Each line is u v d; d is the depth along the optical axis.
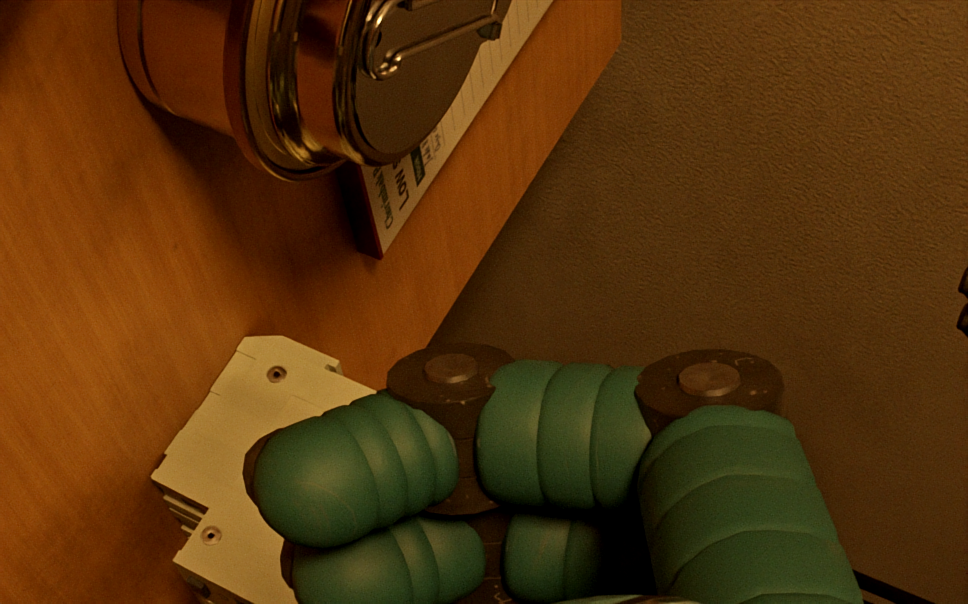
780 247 0.642
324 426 0.122
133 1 0.245
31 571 0.294
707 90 0.581
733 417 0.115
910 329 0.641
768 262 0.655
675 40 0.566
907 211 0.579
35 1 0.228
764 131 0.584
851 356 0.682
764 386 0.119
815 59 0.536
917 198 0.569
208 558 0.315
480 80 0.402
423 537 0.132
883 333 0.654
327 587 0.128
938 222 0.574
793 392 0.733
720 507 0.103
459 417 0.124
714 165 0.618
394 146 0.265
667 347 0.759
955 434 0.690
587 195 0.683
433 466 0.124
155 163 0.282
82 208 0.264
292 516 0.119
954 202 0.560
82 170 0.260
